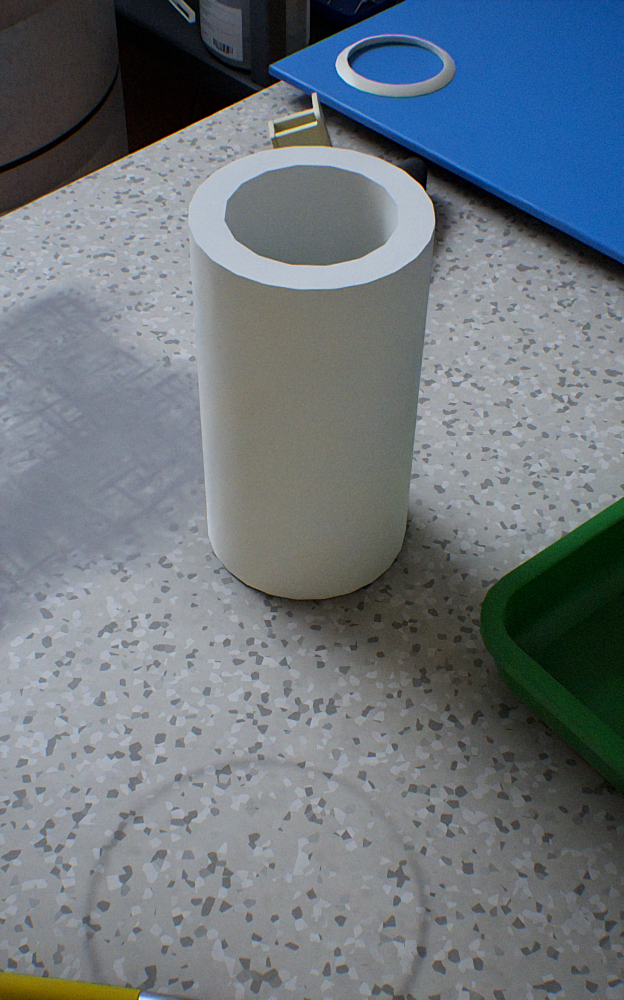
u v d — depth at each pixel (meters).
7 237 0.451
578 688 0.323
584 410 0.395
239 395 0.298
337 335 0.280
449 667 0.330
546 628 0.334
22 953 0.278
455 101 0.493
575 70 0.510
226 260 0.277
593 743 0.291
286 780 0.307
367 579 0.345
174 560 0.353
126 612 0.340
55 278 0.435
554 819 0.301
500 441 0.386
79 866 0.291
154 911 0.285
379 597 0.345
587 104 0.492
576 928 0.283
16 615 0.338
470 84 0.501
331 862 0.293
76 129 1.765
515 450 0.383
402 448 0.321
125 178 0.476
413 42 0.521
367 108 0.488
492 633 0.310
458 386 0.402
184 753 0.312
